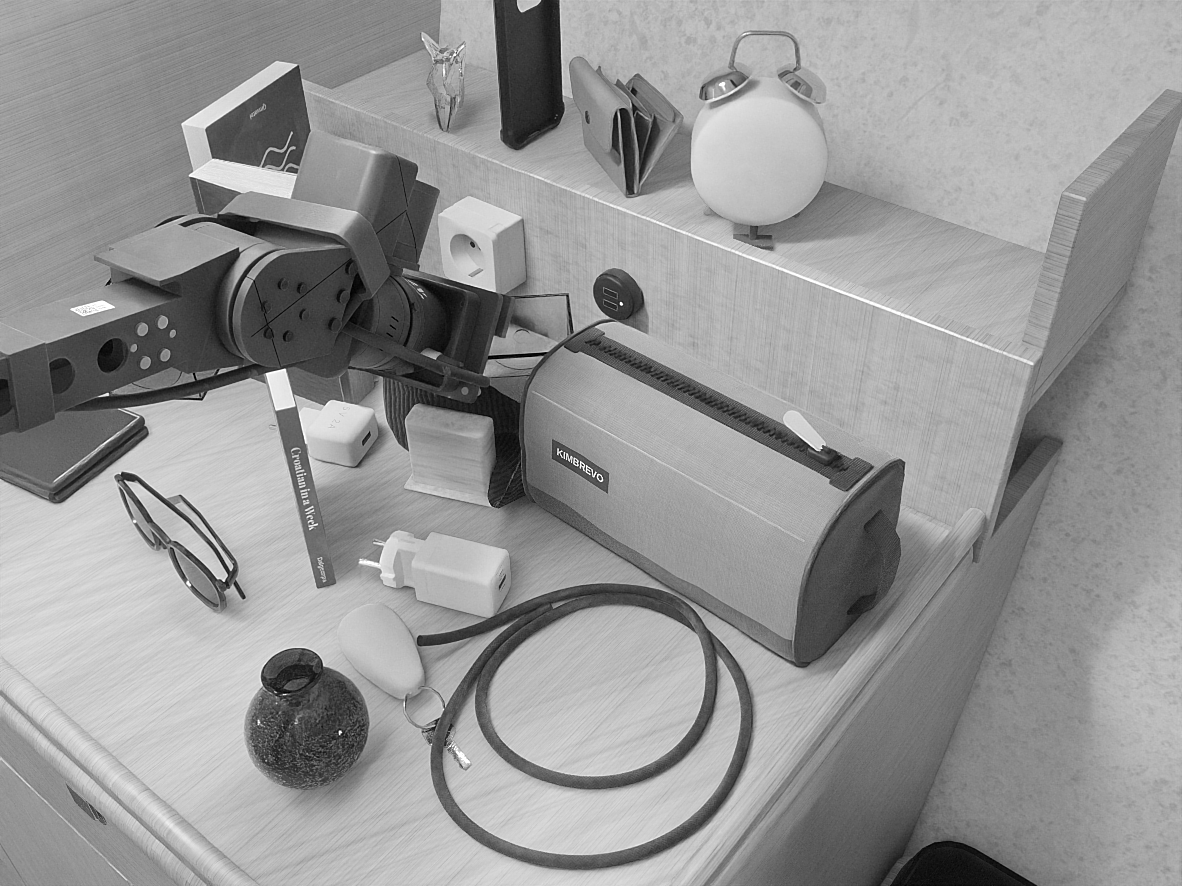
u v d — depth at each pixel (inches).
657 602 29.78
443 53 40.81
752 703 27.70
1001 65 34.19
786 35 32.26
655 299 35.28
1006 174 34.96
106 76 36.90
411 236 25.27
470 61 47.07
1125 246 31.35
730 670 28.20
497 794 25.89
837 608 27.87
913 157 36.62
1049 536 38.26
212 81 40.01
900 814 40.13
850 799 32.28
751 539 26.60
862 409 32.38
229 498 33.32
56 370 20.45
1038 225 34.92
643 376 29.25
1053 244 26.99
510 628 29.17
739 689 27.72
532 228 37.12
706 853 23.80
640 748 26.77
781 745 25.84
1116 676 38.44
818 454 26.56
